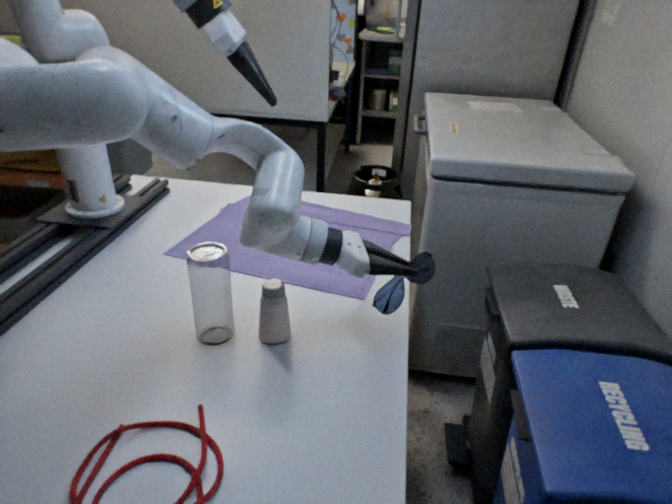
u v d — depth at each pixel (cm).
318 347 83.6
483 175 140.5
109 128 51.6
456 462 143.2
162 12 215.8
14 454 63.2
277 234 72.4
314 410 71.5
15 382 73.8
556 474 78.7
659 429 85.4
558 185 139.3
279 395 73.7
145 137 59.5
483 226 148.5
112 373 76.2
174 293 95.6
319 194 142.3
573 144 157.9
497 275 131.6
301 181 74.0
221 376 76.6
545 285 124.9
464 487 144.0
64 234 112.2
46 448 64.1
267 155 74.0
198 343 83.1
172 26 218.2
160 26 218.7
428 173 148.9
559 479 77.9
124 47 224.6
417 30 220.6
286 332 83.5
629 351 105.8
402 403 73.5
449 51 221.7
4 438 65.2
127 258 106.2
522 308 117.4
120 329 85.4
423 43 221.5
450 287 160.4
